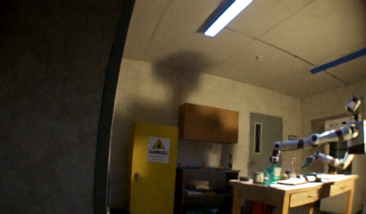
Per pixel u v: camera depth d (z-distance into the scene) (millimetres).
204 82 3884
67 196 422
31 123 413
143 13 2196
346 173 1859
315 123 4303
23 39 422
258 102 4287
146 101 3443
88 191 444
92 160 460
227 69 3637
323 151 3967
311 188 1398
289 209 3864
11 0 406
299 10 1817
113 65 509
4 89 390
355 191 2581
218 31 2495
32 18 436
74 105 462
